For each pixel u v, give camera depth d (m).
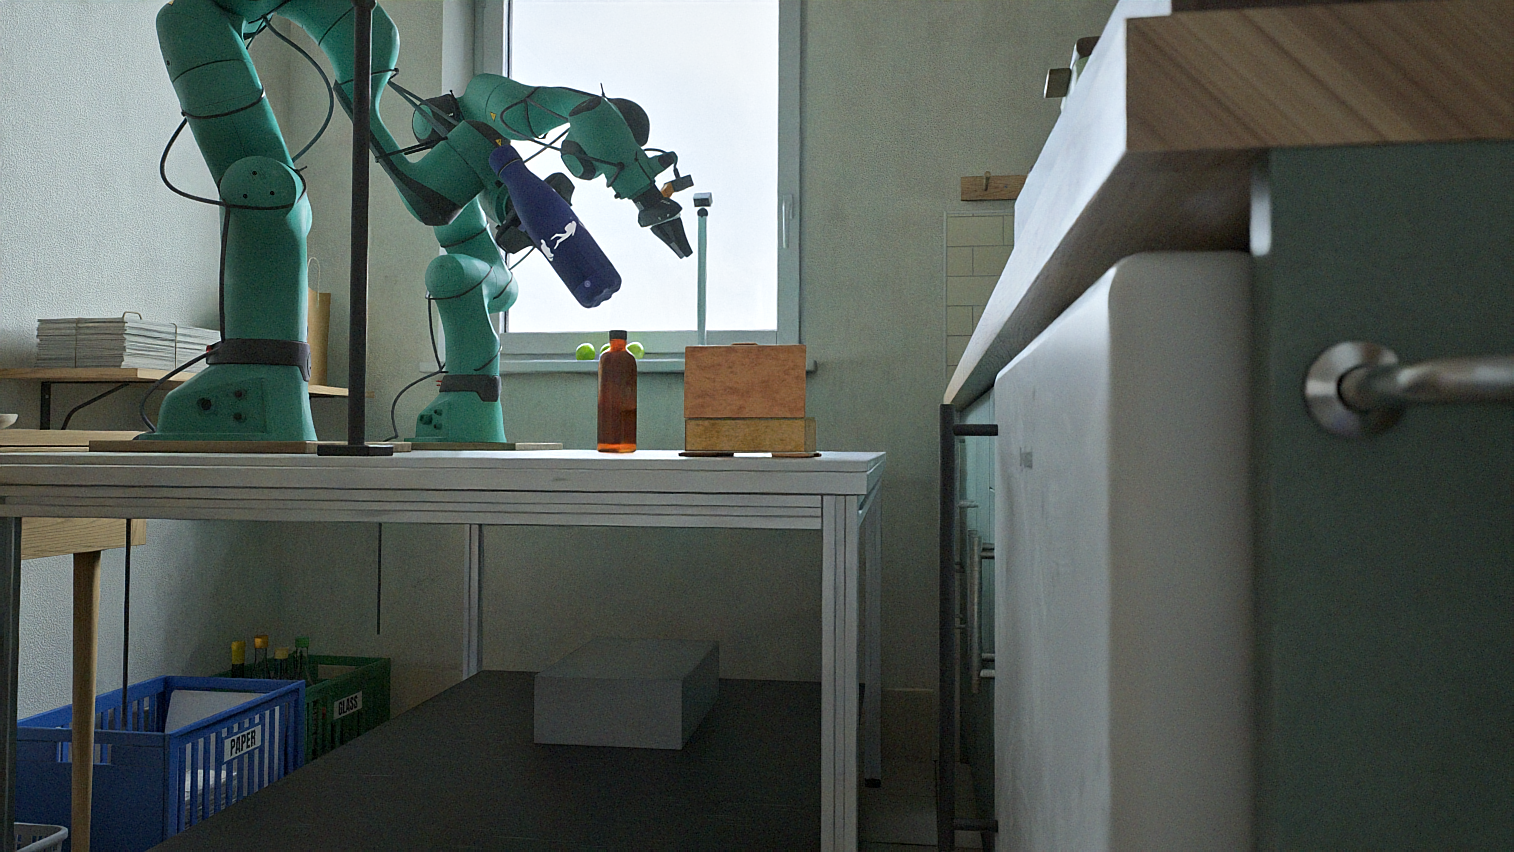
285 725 2.436
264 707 2.308
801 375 1.328
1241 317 0.336
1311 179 0.313
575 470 1.140
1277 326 0.313
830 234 2.817
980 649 1.179
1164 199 0.383
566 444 2.909
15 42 2.134
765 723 2.181
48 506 1.231
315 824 1.589
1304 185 0.313
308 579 3.010
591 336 3.097
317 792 1.734
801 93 3.047
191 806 2.073
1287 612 0.310
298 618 3.011
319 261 3.033
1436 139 0.308
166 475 1.202
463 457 1.162
